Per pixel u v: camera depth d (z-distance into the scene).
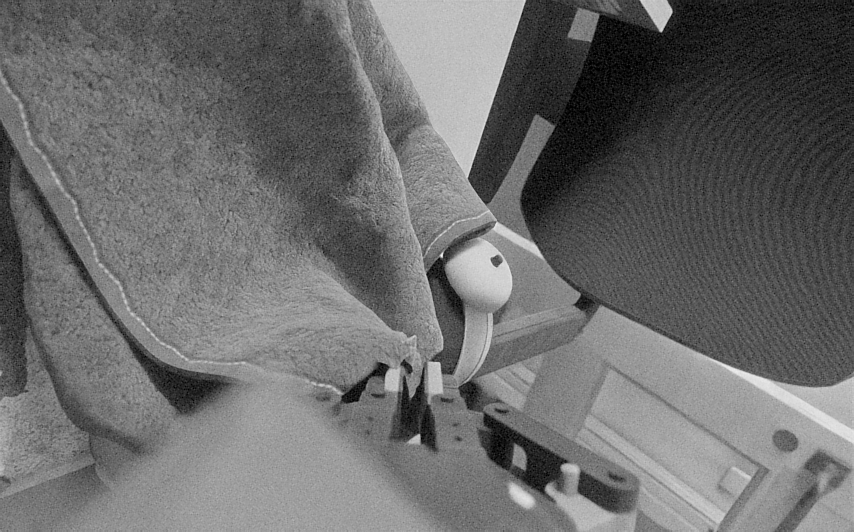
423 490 0.103
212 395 0.257
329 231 0.299
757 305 0.680
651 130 0.722
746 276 0.687
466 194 0.319
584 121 0.791
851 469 0.861
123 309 0.227
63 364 0.219
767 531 0.962
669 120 0.709
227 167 0.248
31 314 0.215
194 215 0.243
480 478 0.113
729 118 0.679
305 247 0.299
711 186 0.699
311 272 0.294
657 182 0.721
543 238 0.778
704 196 0.703
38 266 0.209
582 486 0.167
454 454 0.154
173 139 0.228
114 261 0.224
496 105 0.780
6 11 0.181
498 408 0.200
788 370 0.661
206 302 0.255
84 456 0.301
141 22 0.204
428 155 0.335
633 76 0.736
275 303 0.268
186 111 0.226
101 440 0.283
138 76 0.211
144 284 0.234
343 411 0.203
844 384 1.615
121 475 0.275
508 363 0.631
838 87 0.623
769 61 0.644
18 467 0.278
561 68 0.862
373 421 0.175
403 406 0.243
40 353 0.220
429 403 0.215
